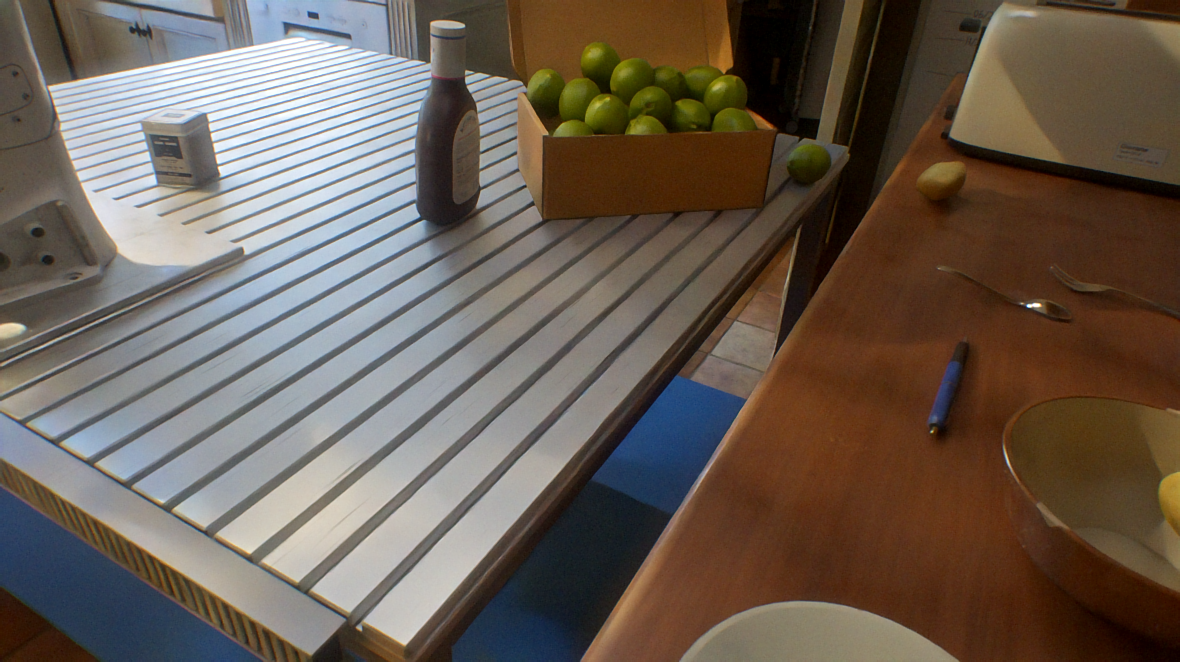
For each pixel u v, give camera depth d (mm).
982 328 603
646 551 1248
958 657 347
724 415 1567
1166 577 386
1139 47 830
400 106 1404
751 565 386
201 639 1070
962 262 704
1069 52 861
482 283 842
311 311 773
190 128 995
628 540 1267
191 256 840
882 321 604
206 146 1034
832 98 1855
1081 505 417
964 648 351
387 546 519
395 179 1091
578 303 815
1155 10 1197
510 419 642
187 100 1366
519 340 752
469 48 2380
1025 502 351
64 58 2971
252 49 1715
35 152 728
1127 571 311
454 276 856
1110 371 559
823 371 539
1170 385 547
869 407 506
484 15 2397
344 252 888
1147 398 532
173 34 2658
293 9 2327
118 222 903
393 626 466
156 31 2682
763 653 327
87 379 659
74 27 2910
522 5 1113
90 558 1178
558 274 884
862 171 2639
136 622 1087
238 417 637
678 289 861
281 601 481
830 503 427
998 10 901
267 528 527
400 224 962
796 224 1150
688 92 1122
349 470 580
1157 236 781
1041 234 770
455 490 568
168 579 521
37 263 750
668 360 752
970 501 435
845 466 454
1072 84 872
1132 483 418
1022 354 573
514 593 1164
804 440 473
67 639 1310
